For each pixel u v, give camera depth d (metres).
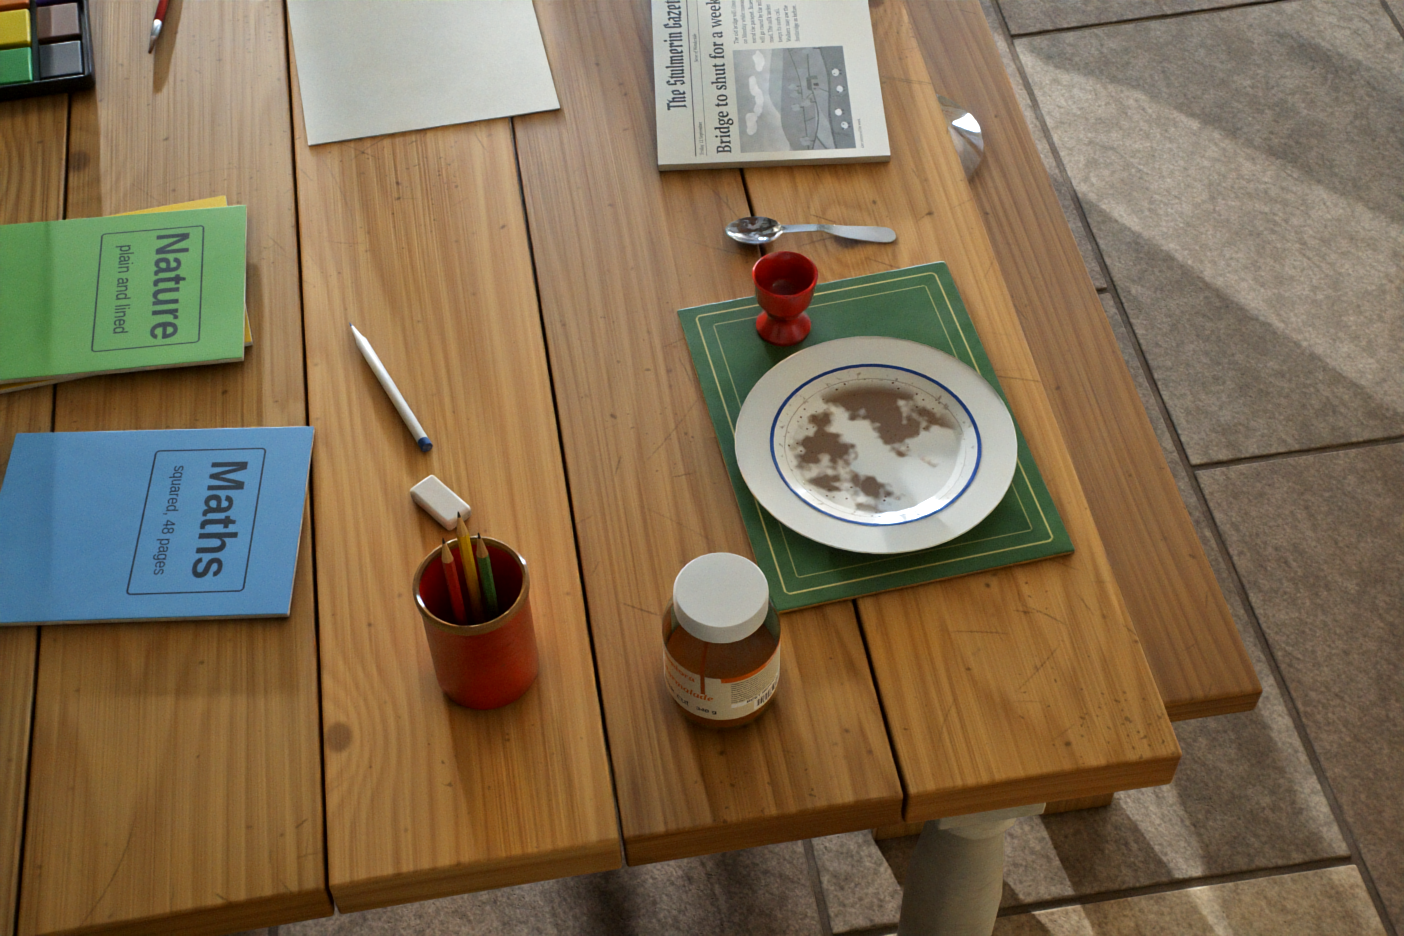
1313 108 2.661
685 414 1.347
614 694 1.200
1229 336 2.395
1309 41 2.750
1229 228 2.516
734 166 1.507
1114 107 2.671
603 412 1.349
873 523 1.260
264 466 1.314
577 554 1.396
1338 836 1.957
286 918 1.140
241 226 1.457
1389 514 2.215
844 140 1.517
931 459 1.302
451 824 1.143
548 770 1.166
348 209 1.483
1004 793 1.170
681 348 1.387
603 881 1.932
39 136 1.537
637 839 1.138
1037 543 1.265
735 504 1.295
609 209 1.481
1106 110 2.667
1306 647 2.101
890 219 1.469
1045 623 1.230
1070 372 1.764
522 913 1.911
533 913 1.911
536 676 1.209
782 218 1.472
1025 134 1.972
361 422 1.345
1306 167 2.586
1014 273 1.846
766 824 1.150
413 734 1.183
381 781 1.163
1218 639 1.576
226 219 1.462
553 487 1.306
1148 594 1.605
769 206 1.480
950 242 1.452
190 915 1.115
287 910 1.132
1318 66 2.716
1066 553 1.261
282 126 1.545
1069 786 1.177
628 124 1.543
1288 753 2.018
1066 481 1.304
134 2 1.644
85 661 1.222
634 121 1.545
